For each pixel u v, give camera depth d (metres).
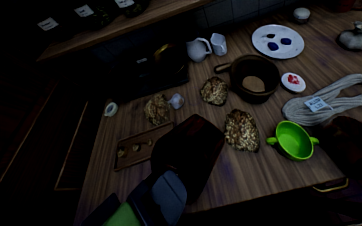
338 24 0.625
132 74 0.639
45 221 0.442
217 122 0.504
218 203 0.374
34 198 0.437
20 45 0.535
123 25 0.465
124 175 0.479
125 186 0.458
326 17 0.669
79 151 0.609
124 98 0.674
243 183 0.385
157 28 0.762
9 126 0.442
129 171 0.483
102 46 0.782
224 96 0.538
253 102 0.506
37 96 0.539
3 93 0.454
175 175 0.188
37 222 0.426
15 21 0.546
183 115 0.557
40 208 0.443
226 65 0.623
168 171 0.188
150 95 0.665
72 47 0.468
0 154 0.411
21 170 0.431
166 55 0.660
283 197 0.830
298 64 0.558
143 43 0.814
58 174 0.521
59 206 0.487
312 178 0.355
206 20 0.779
